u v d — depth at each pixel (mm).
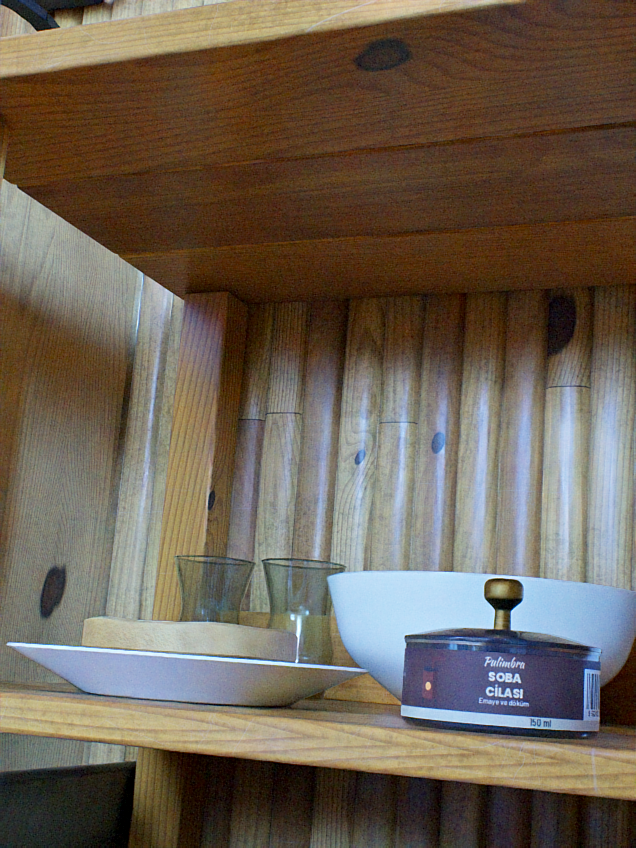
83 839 794
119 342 962
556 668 472
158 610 865
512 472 835
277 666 531
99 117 631
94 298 927
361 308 908
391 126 616
